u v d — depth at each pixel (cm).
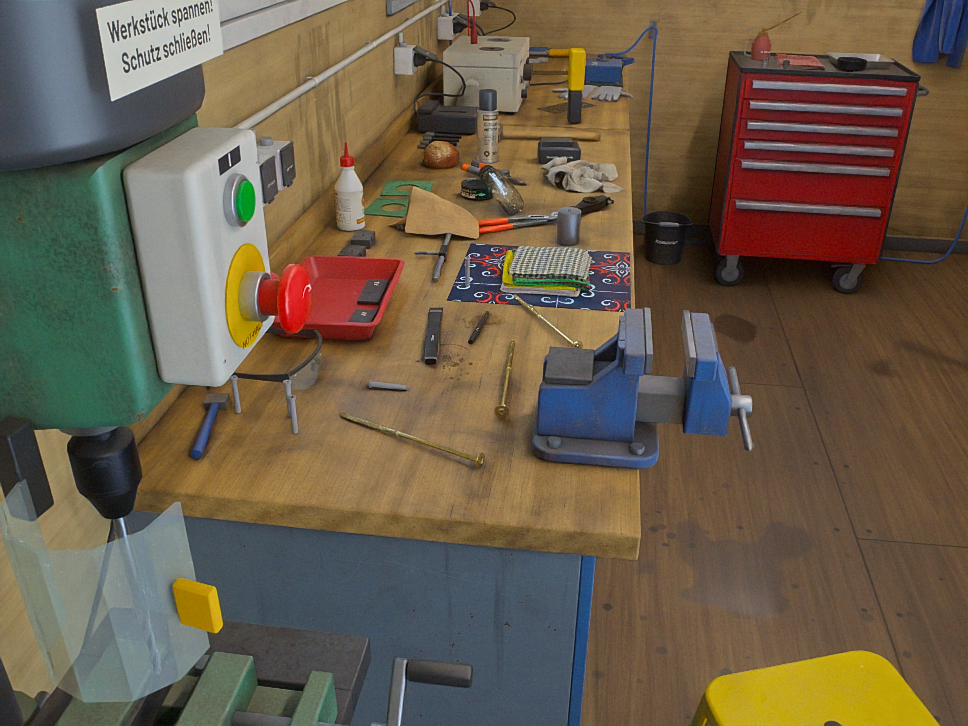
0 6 36.4
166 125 45.7
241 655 72.8
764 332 352.3
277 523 112.0
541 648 118.7
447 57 288.8
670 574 227.9
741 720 109.2
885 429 289.5
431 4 309.0
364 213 205.7
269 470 116.2
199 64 48.9
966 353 337.8
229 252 48.3
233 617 124.2
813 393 310.0
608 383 115.3
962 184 415.7
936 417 296.3
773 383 316.1
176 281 46.1
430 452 120.2
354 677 78.3
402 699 68.1
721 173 383.6
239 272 49.6
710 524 246.0
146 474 115.0
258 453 119.6
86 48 39.4
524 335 151.4
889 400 306.1
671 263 413.6
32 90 38.5
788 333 351.7
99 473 56.5
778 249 377.1
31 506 50.7
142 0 41.6
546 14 406.3
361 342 148.7
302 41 182.5
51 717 73.7
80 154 41.0
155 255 45.5
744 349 339.2
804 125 348.4
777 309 371.6
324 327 147.4
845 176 358.6
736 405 118.4
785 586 224.0
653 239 409.6
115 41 39.6
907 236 431.3
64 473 108.9
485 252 184.8
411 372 139.7
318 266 172.1
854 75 338.7
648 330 116.1
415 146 259.7
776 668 116.6
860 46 393.7
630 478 115.3
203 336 47.5
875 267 414.4
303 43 183.2
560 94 321.3
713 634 209.4
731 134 360.7
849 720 109.0
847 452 277.6
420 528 109.1
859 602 218.7
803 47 397.4
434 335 148.4
